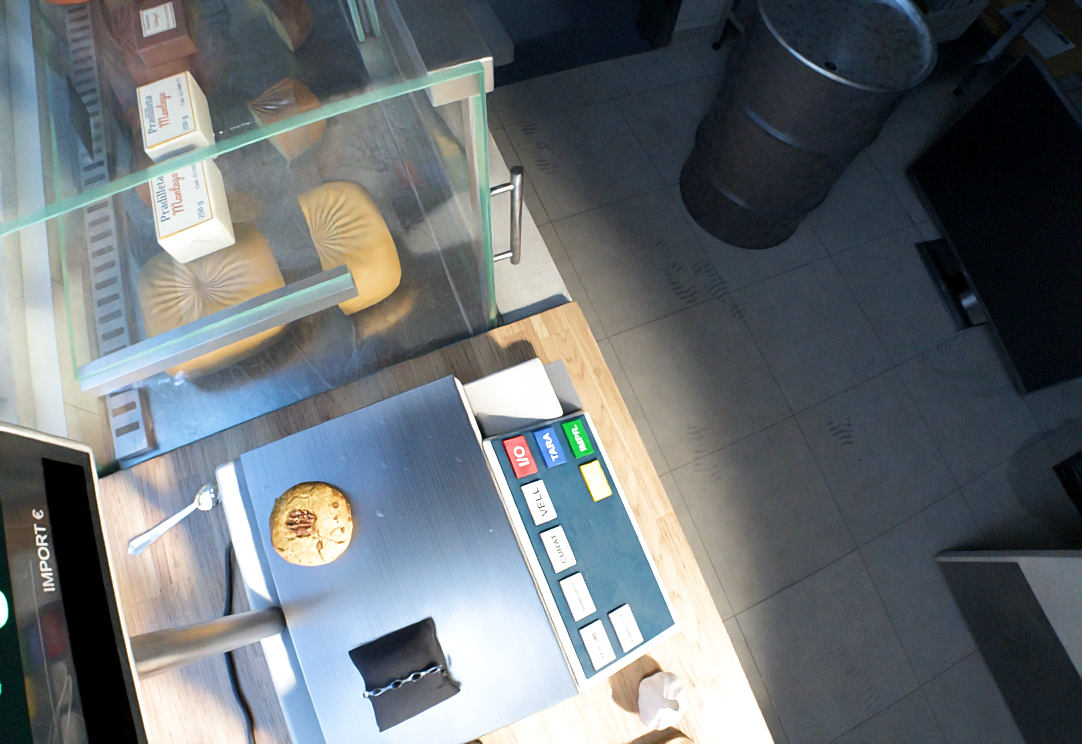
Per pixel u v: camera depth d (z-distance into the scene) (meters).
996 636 1.336
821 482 1.565
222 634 0.369
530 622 0.481
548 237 1.773
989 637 1.362
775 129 1.304
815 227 1.834
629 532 0.574
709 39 2.089
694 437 1.593
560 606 0.504
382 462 0.519
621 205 1.822
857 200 1.881
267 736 0.550
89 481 0.278
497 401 0.600
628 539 0.570
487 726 0.453
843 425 1.620
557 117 1.928
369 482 0.513
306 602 0.478
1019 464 1.602
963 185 1.647
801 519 1.531
